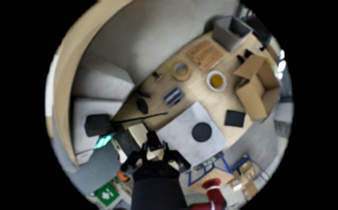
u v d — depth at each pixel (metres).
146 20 0.171
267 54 0.208
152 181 0.062
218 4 0.138
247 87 0.214
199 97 0.391
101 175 0.279
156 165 0.112
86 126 0.063
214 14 0.226
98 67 0.056
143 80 0.504
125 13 0.105
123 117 0.521
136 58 0.316
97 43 0.131
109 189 0.413
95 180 0.205
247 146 0.907
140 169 0.098
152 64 0.428
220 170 0.427
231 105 0.341
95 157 0.349
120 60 0.263
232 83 0.340
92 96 0.066
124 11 0.096
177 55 0.428
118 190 0.539
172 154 0.150
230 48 0.300
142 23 0.176
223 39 0.287
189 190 1.153
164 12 0.166
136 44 0.249
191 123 0.354
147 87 0.472
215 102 0.367
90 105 0.064
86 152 0.135
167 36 0.299
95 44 0.128
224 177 0.402
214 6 0.159
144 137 0.365
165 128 0.386
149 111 0.463
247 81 0.214
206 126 0.326
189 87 0.406
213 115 0.368
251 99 0.215
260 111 0.186
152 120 0.456
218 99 0.363
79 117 0.057
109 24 0.107
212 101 0.372
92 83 0.056
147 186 0.055
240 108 0.323
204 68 0.357
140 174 0.088
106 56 0.199
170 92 0.416
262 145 0.751
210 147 0.322
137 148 0.356
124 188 0.620
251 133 0.907
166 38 0.308
